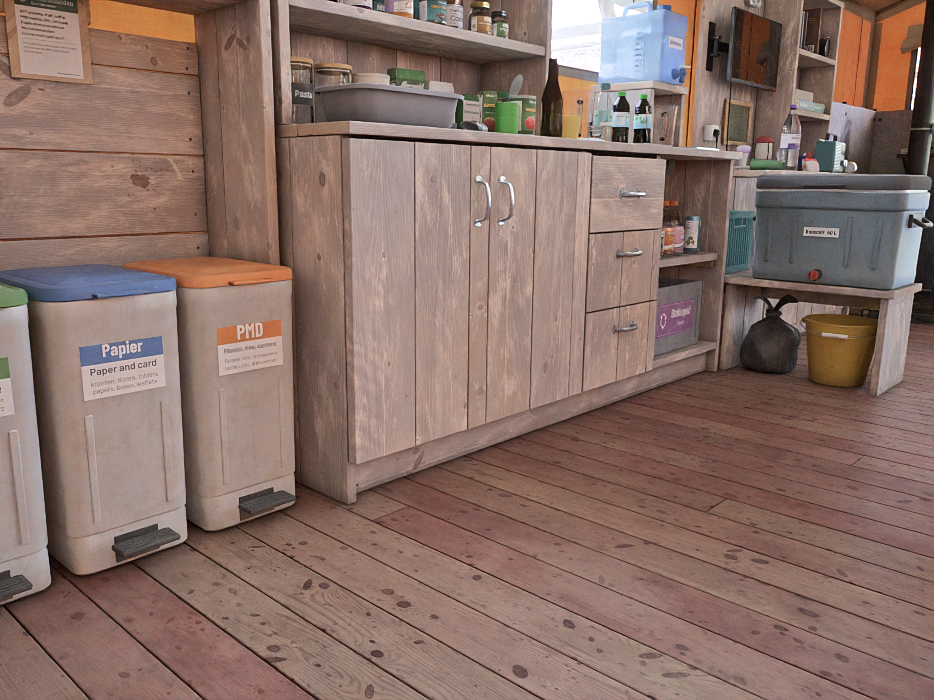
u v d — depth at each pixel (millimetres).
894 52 5642
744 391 3009
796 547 1716
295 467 2045
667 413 2708
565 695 1211
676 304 3059
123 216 1903
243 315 1702
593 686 1234
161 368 1583
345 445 1881
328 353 1874
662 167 2689
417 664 1285
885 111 5605
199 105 2000
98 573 1569
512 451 2306
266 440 1800
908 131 5527
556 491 2012
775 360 3260
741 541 1742
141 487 1596
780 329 3265
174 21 1982
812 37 4254
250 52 1825
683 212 3297
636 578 1574
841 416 2697
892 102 5696
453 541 1726
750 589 1536
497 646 1337
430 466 2167
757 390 3025
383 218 1815
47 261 1793
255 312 1723
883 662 1305
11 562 1439
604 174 2441
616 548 1702
